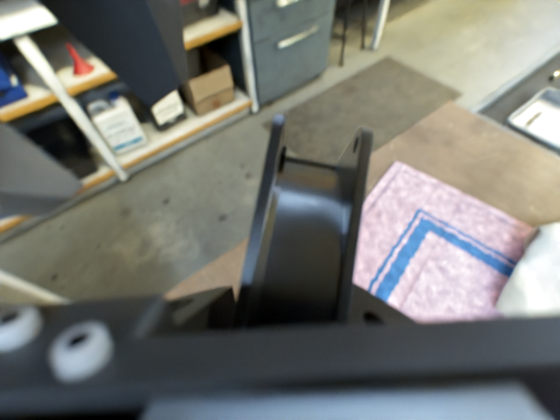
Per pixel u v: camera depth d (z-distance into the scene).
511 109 0.500
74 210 1.494
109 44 0.074
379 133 1.699
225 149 1.691
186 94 1.607
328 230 0.071
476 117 0.434
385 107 1.828
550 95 0.502
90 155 1.413
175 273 1.277
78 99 1.759
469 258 0.308
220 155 1.666
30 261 1.342
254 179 1.555
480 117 0.434
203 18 1.393
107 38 0.073
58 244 1.386
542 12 2.407
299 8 1.528
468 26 2.339
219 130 1.785
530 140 0.449
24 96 1.095
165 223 1.424
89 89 1.760
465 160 0.389
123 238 1.388
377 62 2.110
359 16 2.520
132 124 1.465
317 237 0.070
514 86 0.527
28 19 0.935
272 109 1.874
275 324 0.064
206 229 1.395
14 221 1.338
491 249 0.312
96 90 1.787
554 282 0.275
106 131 1.420
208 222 1.416
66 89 1.130
